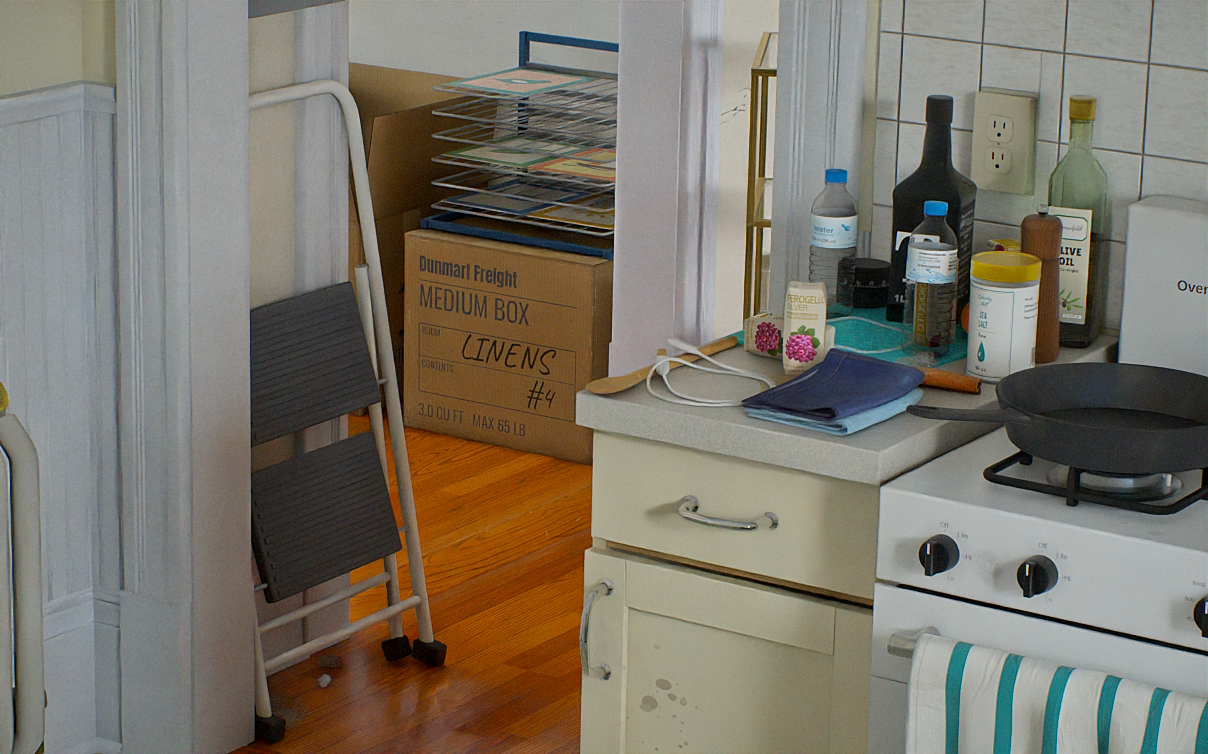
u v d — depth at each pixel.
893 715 3.432
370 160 6.680
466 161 6.977
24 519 4.506
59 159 4.765
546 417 6.556
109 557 4.951
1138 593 3.251
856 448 3.447
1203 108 3.825
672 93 6.184
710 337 6.378
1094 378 3.520
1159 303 3.799
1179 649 3.256
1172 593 3.230
